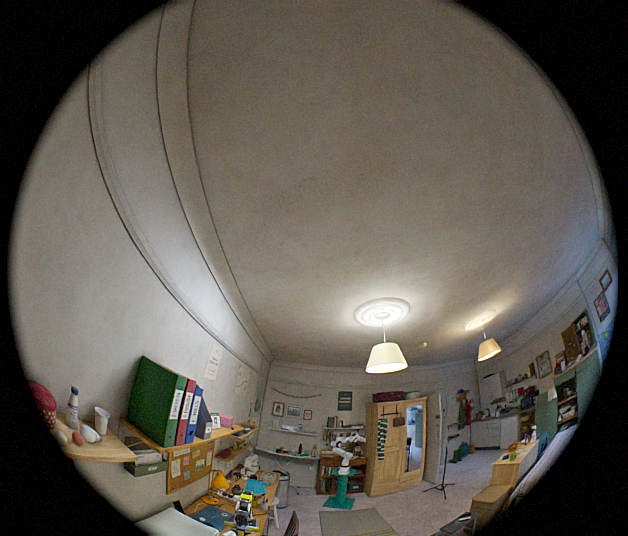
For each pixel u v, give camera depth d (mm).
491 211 619
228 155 628
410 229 838
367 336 1952
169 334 707
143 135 325
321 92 421
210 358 1134
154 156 436
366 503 993
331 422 2506
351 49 260
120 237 382
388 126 488
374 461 1695
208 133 535
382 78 338
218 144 583
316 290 1332
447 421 2337
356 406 2853
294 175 703
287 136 570
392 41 190
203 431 562
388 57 257
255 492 747
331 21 157
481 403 2352
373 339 2020
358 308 1458
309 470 1914
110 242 336
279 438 2350
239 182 736
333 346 2310
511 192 482
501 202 554
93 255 262
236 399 1593
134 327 469
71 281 168
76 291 189
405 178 641
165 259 672
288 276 1239
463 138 417
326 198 777
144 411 330
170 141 475
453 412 2455
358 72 337
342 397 2983
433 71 242
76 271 189
